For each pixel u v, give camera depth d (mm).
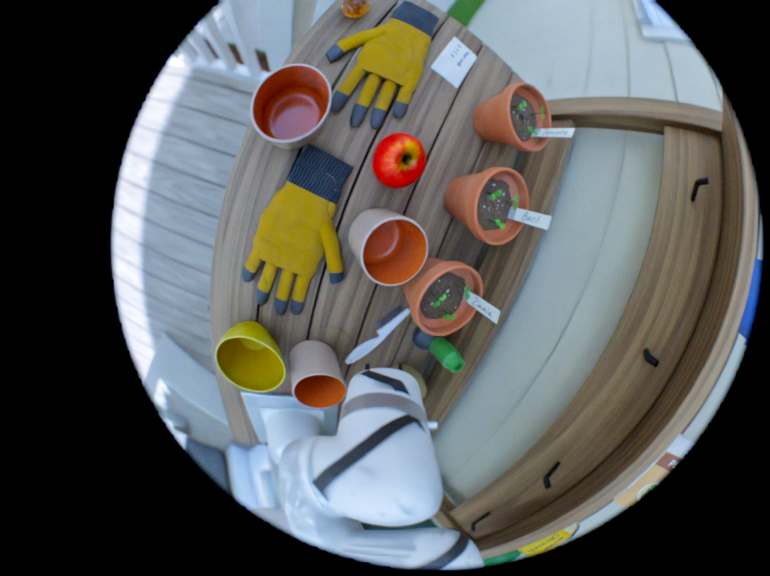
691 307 148
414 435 127
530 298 404
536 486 197
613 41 315
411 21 231
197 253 713
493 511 212
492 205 317
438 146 334
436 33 272
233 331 196
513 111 291
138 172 369
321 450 101
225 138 670
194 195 648
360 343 360
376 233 324
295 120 224
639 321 203
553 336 350
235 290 234
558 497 160
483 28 878
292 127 225
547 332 360
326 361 277
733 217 83
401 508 69
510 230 338
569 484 164
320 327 316
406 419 135
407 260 309
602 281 306
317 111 234
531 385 347
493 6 898
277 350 229
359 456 98
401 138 250
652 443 72
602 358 226
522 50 595
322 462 91
